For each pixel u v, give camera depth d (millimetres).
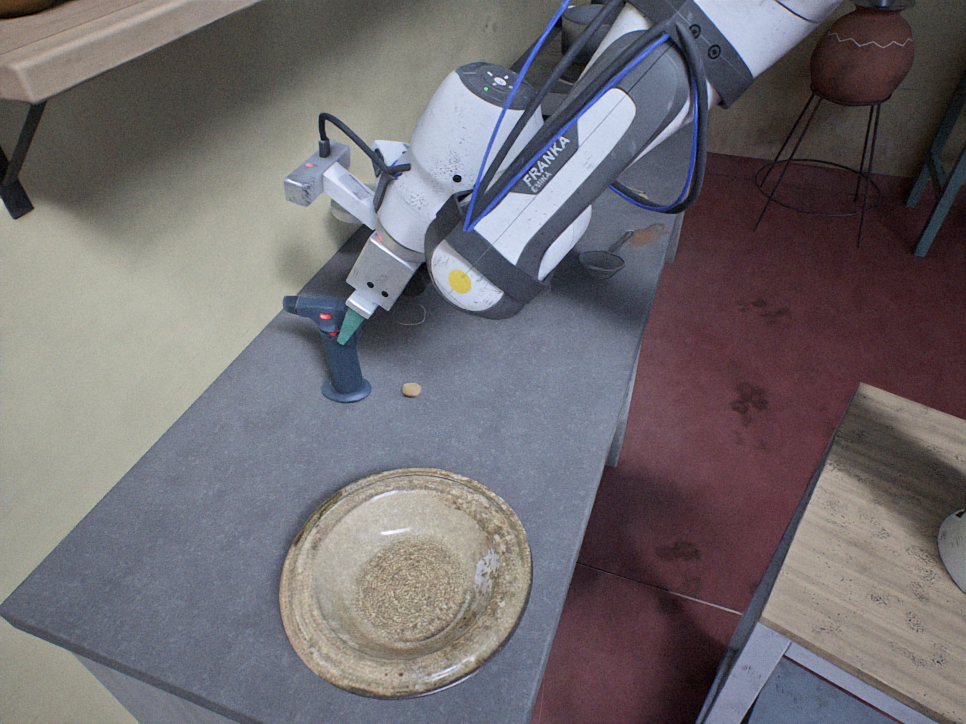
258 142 922
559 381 924
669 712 1353
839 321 2254
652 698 1374
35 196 638
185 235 831
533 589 696
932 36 2449
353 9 1070
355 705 615
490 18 1634
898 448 779
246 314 980
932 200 2801
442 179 582
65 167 660
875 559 675
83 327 720
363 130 1180
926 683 586
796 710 1119
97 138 687
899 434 795
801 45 2606
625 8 429
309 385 927
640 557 1611
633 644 1456
